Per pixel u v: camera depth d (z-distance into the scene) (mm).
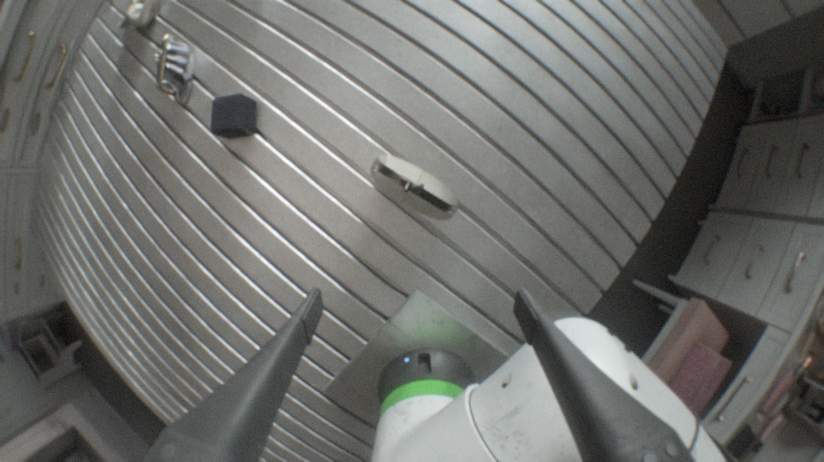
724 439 360
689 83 331
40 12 286
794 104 618
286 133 395
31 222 485
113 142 423
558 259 385
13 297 509
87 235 454
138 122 414
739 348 674
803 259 371
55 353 1205
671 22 320
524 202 381
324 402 439
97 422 1565
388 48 372
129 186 428
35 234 487
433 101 376
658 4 319
